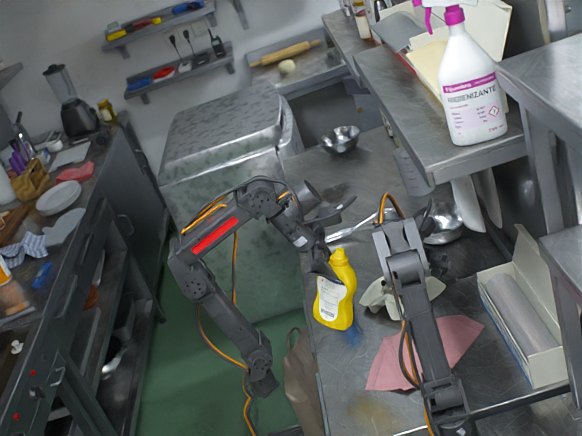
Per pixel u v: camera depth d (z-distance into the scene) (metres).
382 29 1.746
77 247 2.937
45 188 3.615
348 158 2.759
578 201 1.231
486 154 1.182
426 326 1.326
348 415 1.549
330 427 1.536
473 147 1.190
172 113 4.492
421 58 1.451
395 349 1.668
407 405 1.517
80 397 2.610
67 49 4.260
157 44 4.286
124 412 3.012
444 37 1.519
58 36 4.221
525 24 1.186
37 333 2.334
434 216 2.080
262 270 3.396
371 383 1.606
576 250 1.106
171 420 3.132
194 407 3.157
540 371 1.421
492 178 1.667
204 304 1.562
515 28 1.244
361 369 1.662
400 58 1.712
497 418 1.408
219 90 4.445
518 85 0.992
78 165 3.768
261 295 3.461
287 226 1.487
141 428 3.152
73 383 2.578
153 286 3.865
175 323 3.809
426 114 1.375
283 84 3.878
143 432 3.124
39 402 2.224
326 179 2.661
